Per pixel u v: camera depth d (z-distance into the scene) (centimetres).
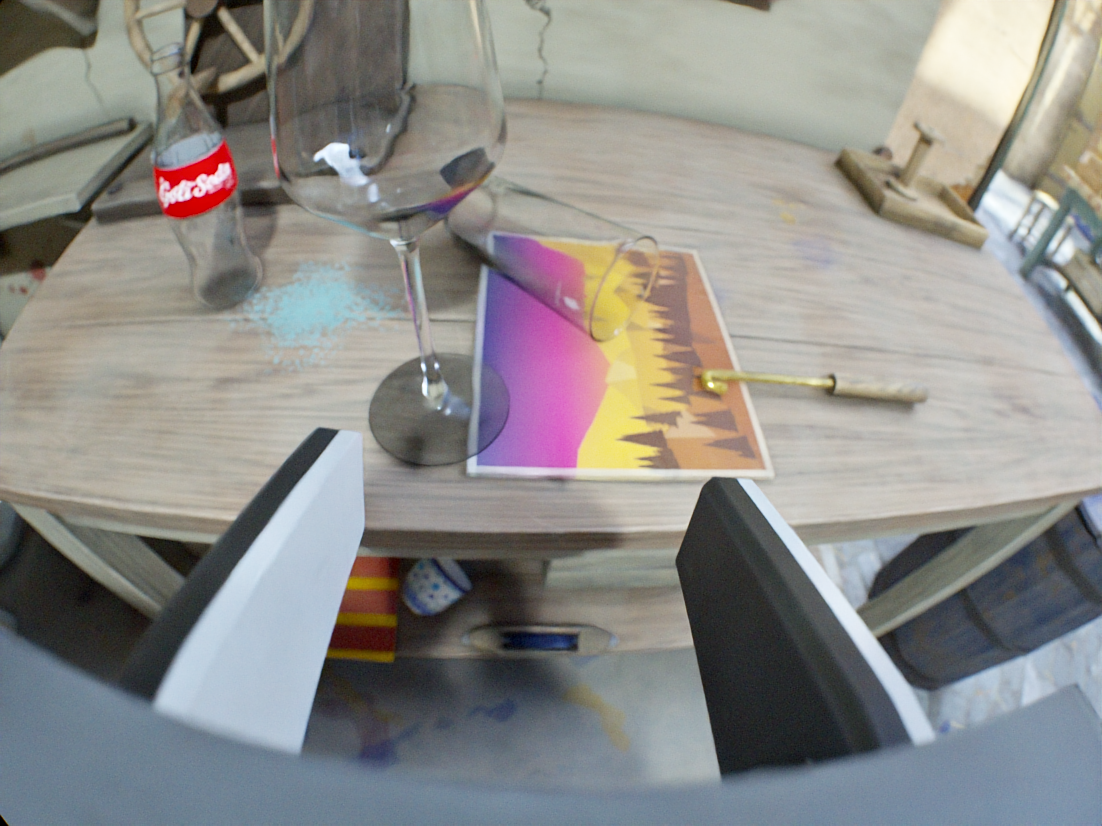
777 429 30.7
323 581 6.7
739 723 6.0
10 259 61.2
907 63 53.2
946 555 57.8
